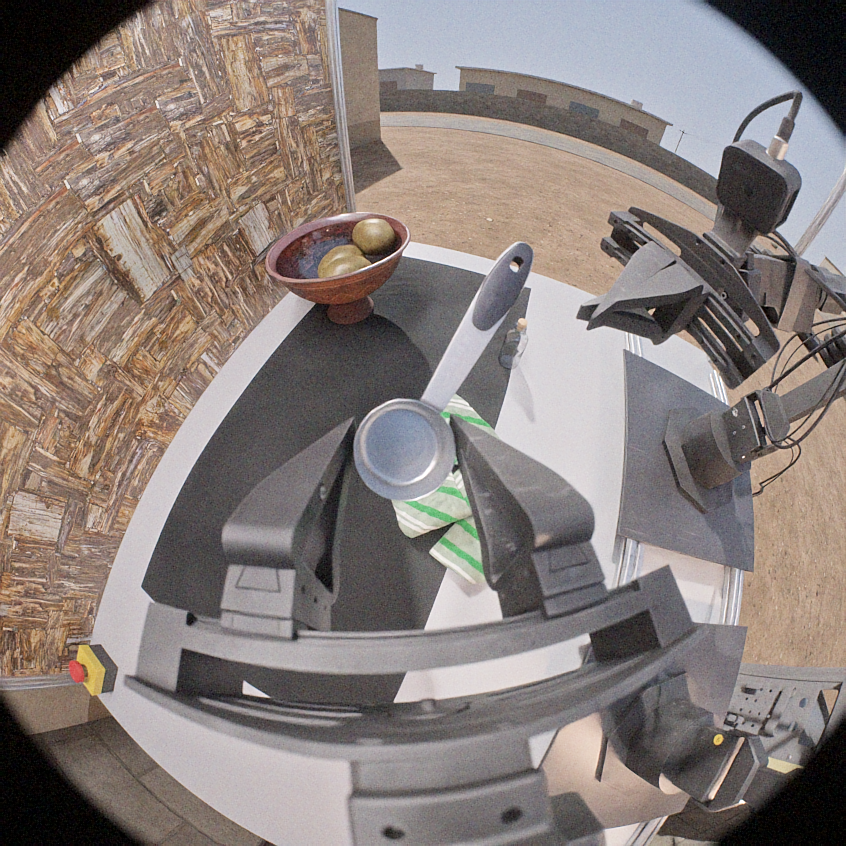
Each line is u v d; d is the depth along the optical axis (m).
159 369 0.350
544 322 0.567
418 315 0.557
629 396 0.442
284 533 0.060
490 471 0.090
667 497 0.356
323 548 0.093
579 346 0.540
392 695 0.266
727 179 0.072
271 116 0.287
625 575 0.312
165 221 0.248
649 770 0.122
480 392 0.475
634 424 0.416
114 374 0.267
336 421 0.442
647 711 0.200
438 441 0.144
